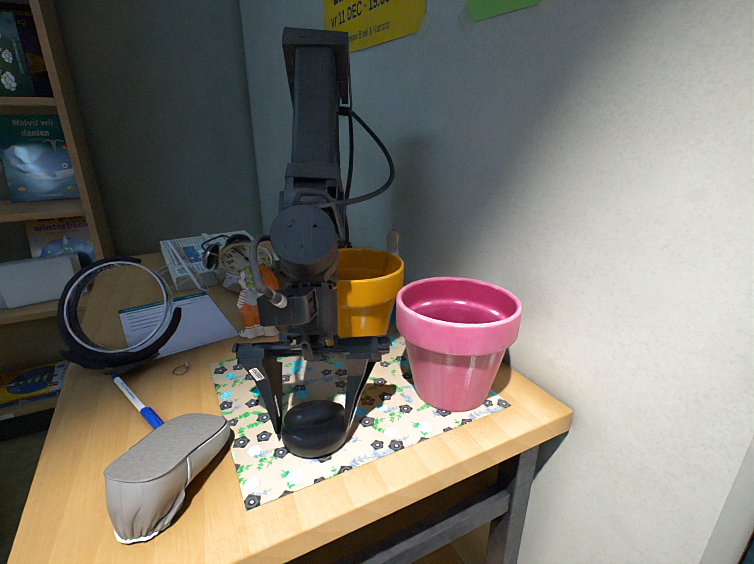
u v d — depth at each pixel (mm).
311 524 352
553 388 519
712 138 328
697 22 324
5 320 1346
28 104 1201
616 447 453
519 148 502
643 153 376
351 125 636
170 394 515
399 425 464
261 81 1516
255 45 1506
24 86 1234
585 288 454
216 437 402
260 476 398
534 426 464
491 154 546
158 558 325
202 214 1807
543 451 553
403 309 453
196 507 367
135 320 699
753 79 300
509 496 533
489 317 522
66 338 544
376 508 381
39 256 1535
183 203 1758
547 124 461
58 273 1455
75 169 1293
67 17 1405
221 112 1711
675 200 359
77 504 370
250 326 629
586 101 416
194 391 521
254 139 1780
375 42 756
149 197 1692
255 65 1554
